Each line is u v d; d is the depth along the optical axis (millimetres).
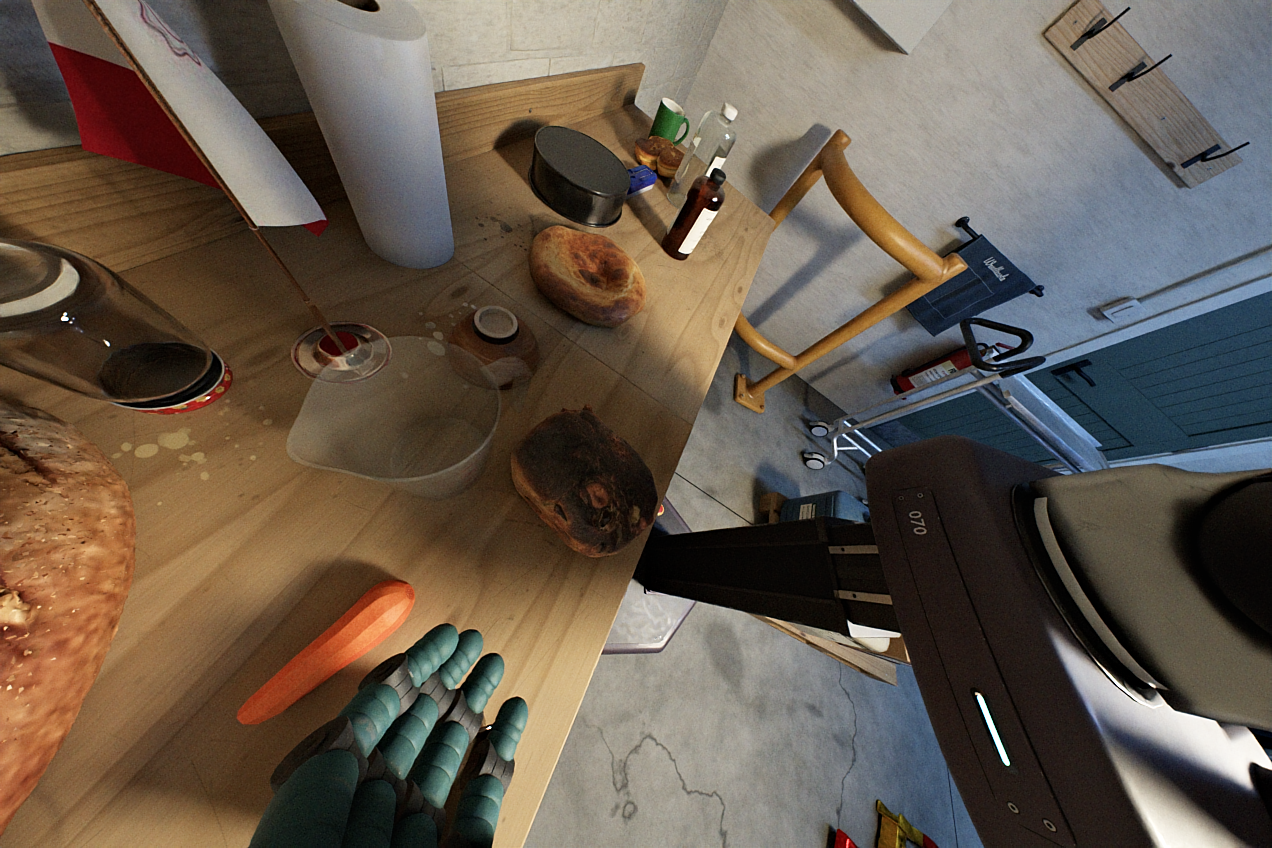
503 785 112
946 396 1330
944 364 1685
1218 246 1121
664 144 817
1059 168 1145
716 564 697
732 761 1081
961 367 1634
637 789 948
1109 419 1656
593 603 336
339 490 290
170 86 152
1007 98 1086
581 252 533
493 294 454
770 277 1870
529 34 537
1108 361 1485
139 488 242
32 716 167
